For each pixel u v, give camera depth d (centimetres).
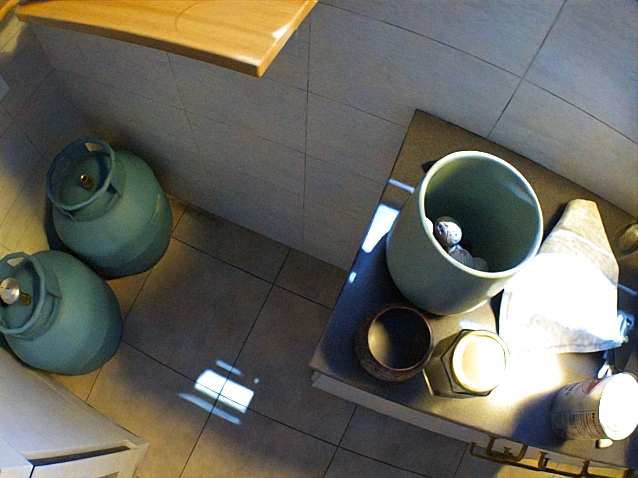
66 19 40.7
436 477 115.6
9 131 93.4
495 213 48.1
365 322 45.3
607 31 35.5
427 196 50.3
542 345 48.6
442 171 43.1
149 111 101.0
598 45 37.8
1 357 97.7
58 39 85.1
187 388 125.6
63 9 41.6
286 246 145.3
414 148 60.1
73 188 109.4
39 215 119.4
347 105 70.1
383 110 67.4
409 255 41.9
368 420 123.5
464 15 44.7
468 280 37.2
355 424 122.9
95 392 122.7
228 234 146.4
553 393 46.6
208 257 142.9
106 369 126.1
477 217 51.7
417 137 60.9
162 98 92.7
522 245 41.9
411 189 57.4
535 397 46.5
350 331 49.8
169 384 125.7
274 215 126.7
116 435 100.9
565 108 48.8
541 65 45.2
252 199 123.1
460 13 44.7
